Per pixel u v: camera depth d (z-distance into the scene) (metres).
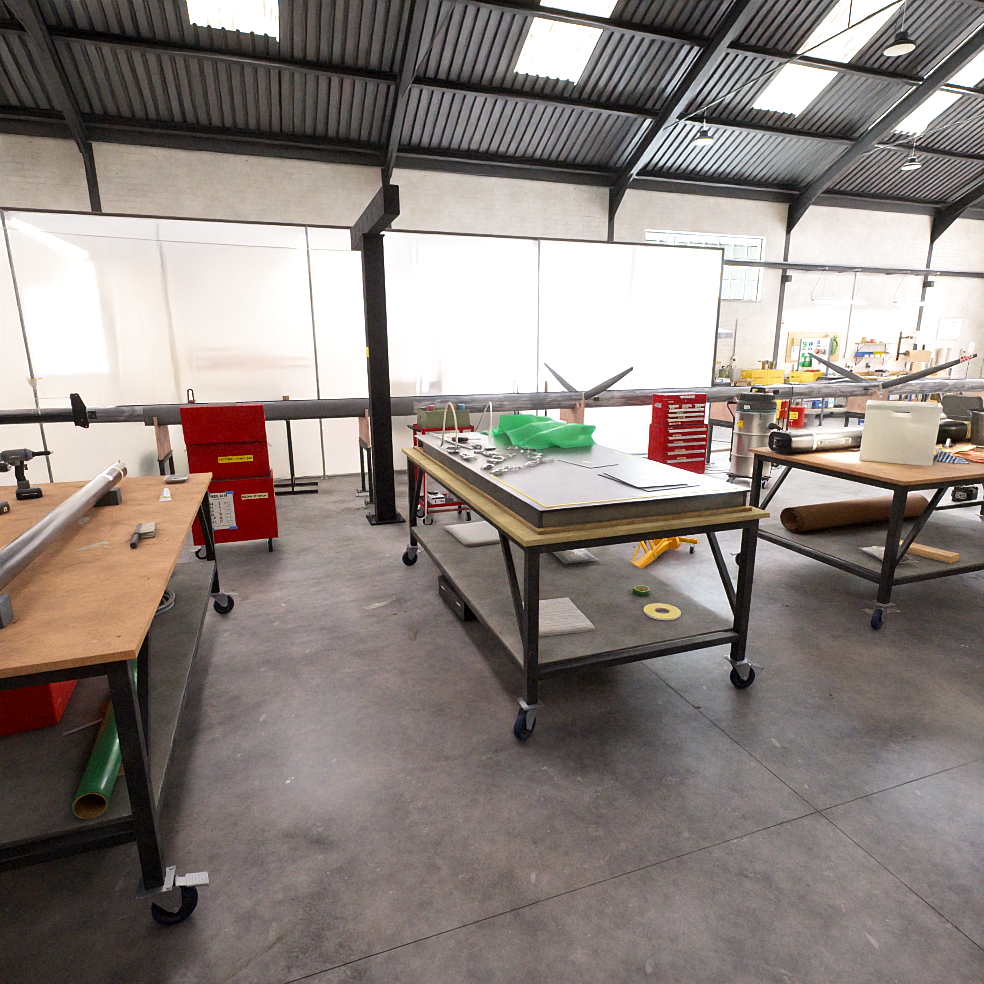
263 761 2.561
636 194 12.108
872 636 3.627
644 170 11.779
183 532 2.572
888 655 3.405
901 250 14.648
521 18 8.426
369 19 8.112
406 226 10.823
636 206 12.166
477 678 3.191
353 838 2.158
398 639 3.620
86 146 8.859
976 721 2.807
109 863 2.058
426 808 2.296
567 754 2.595
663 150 11.356
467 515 5.987
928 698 2.991
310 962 1.724
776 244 13.448
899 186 13.606
